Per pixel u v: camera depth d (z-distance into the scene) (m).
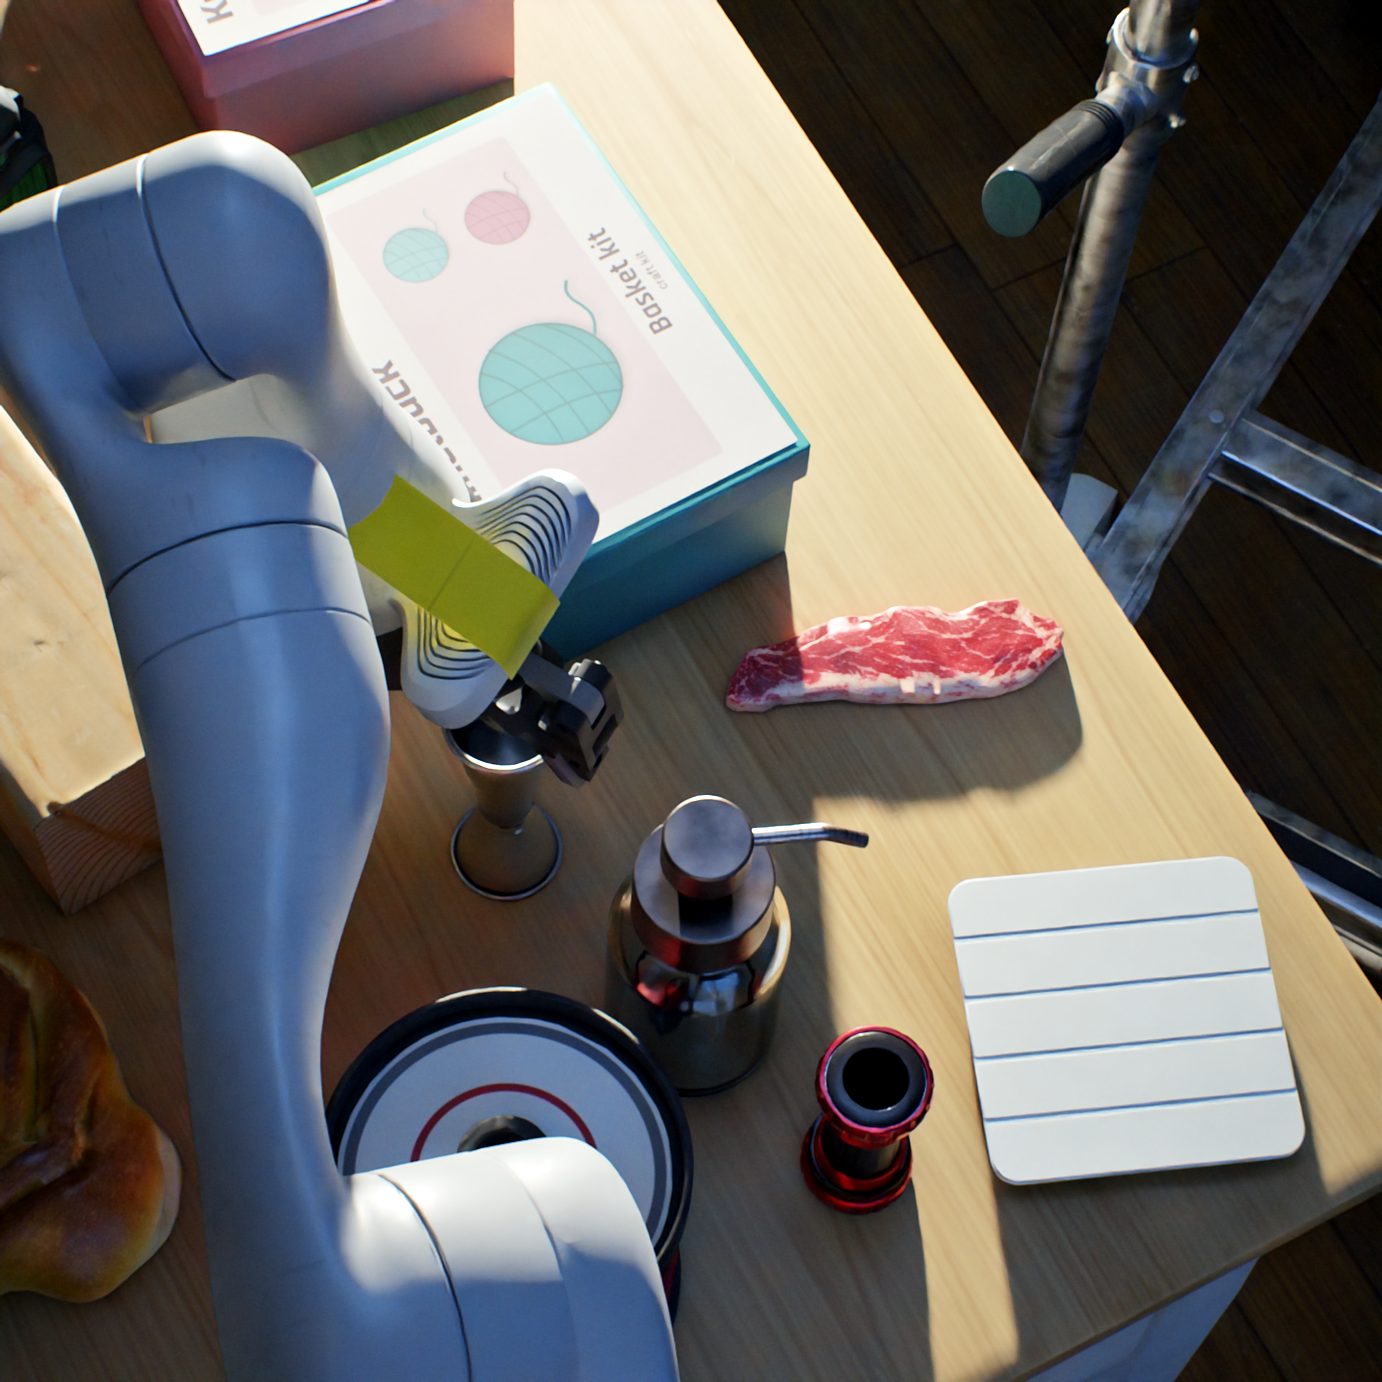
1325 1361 2.078
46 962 1.285
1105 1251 1.289
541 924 1.341
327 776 0.902
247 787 0.895
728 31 1.552
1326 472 2.057
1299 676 2.300
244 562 0.915
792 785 1.374
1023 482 1.447
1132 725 1.395
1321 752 2.274
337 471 1.032
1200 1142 1.295
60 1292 1.242
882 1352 1.266
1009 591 1.421
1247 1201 1.301
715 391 1.359
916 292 2.431
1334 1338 2.085
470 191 1.399
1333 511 2.044
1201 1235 1.294
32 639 1.288
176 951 0.905
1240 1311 2.090
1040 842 1.368
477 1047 1.185
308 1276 0.842
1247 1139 1.296
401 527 1.060
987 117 2.507
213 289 0.941
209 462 0.925
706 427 1.351
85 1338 1.254
